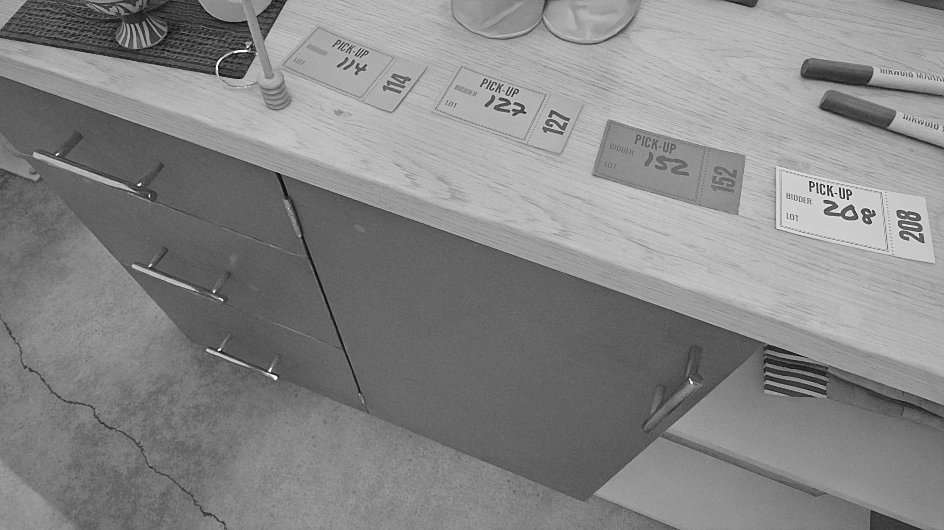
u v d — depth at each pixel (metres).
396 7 0.555
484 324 0.650
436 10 0.555
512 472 1.138
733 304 0.414
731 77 0.522
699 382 0.490
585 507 1.211
